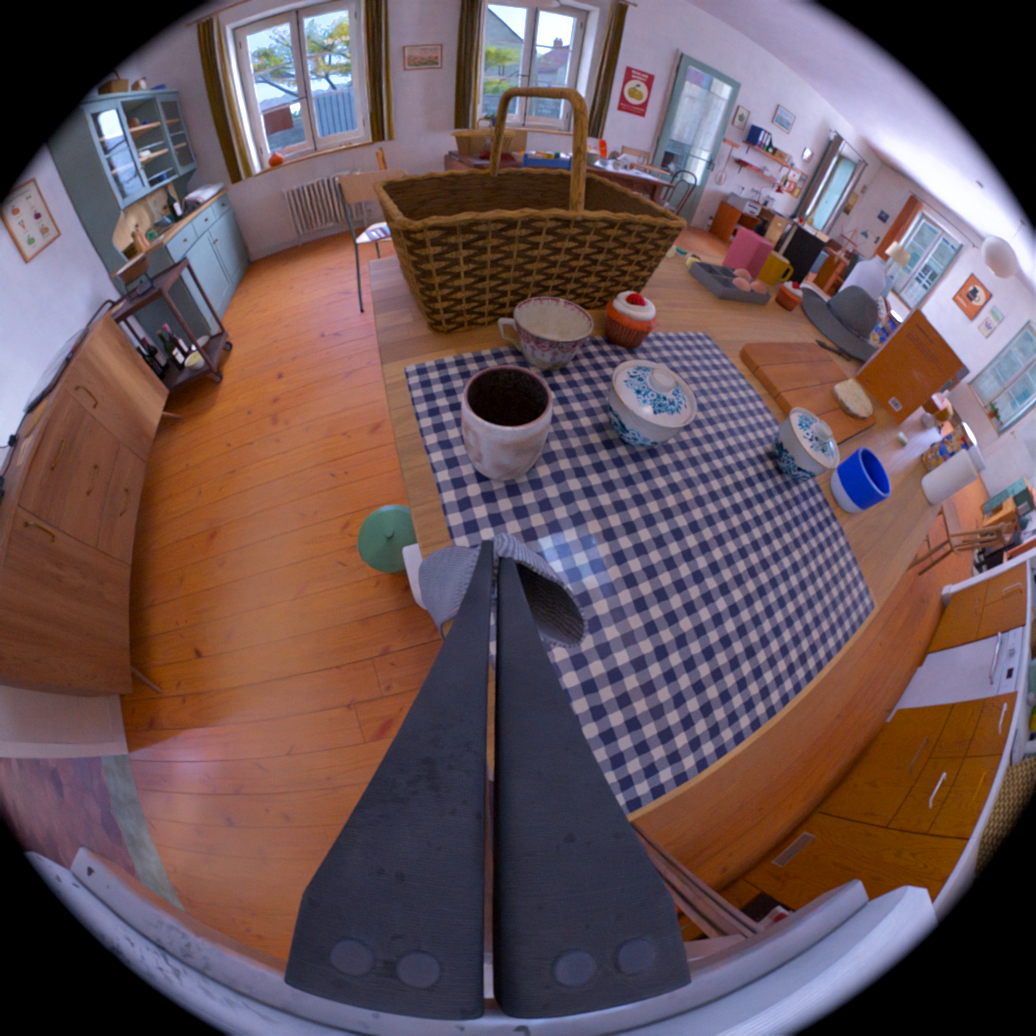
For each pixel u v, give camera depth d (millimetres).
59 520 510
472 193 414
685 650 268
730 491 345
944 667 767
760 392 434
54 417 484
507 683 55
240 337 1727
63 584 486
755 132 1870
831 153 1782
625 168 1931
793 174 2424
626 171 1906
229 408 1455
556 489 326
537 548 300
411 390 370
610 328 417
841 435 395
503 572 93
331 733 913
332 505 1265
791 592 296
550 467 335
